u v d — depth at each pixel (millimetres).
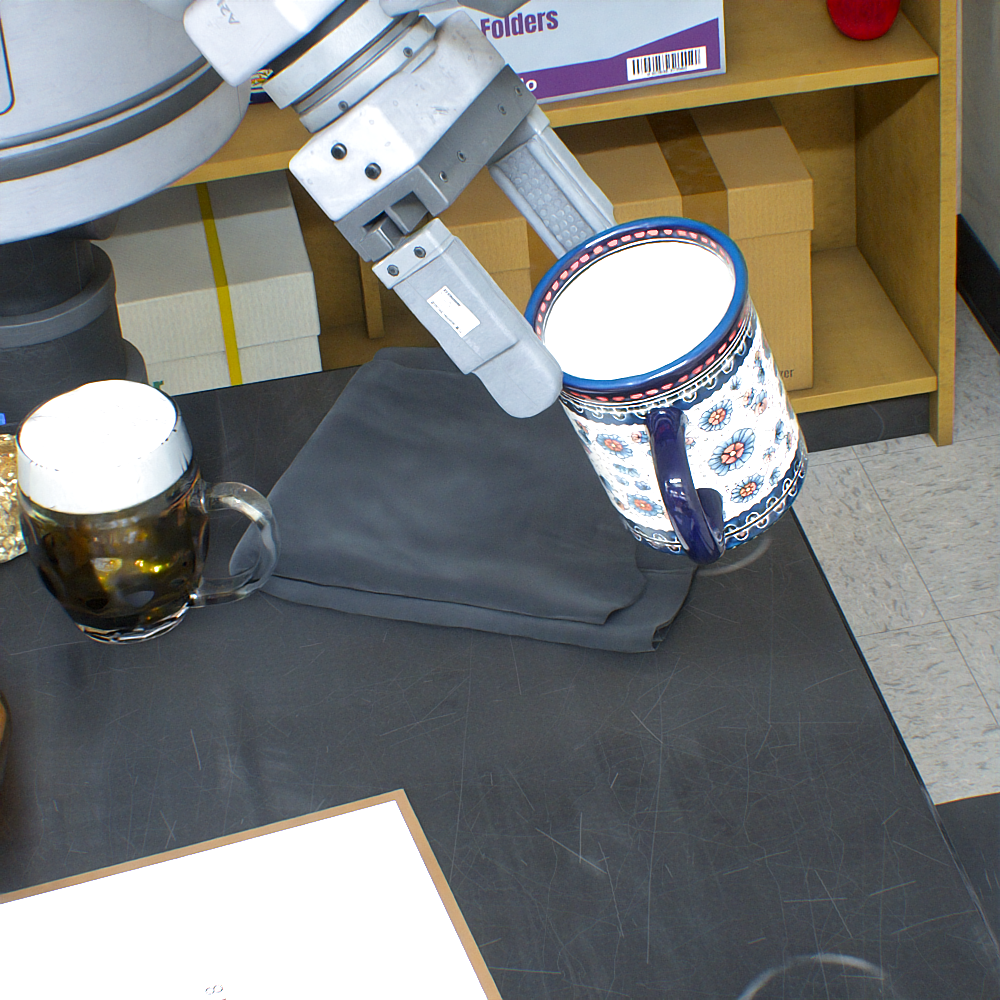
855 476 2807
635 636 1367
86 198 1518
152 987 1185
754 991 1160
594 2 2506
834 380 2801
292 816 1285
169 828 1284
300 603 1432
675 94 2552
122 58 1492
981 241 3006
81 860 1269
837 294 2952
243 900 1230
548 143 1048
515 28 2502
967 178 3017
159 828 1285
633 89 2565
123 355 1751
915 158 2731
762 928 1193
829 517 2747
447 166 976
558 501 1480
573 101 2553
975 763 2401
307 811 1288
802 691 1335
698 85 2563
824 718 1315
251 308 2622
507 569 1419
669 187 2653
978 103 2922
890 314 2907
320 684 1371
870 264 2994
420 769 1308
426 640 1396
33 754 1340
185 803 1299
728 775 1285
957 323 3053
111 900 1237
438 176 969
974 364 2975
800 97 2924
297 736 1337
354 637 1403
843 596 2631
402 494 1497
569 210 1057
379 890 1230
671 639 1380
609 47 2536
